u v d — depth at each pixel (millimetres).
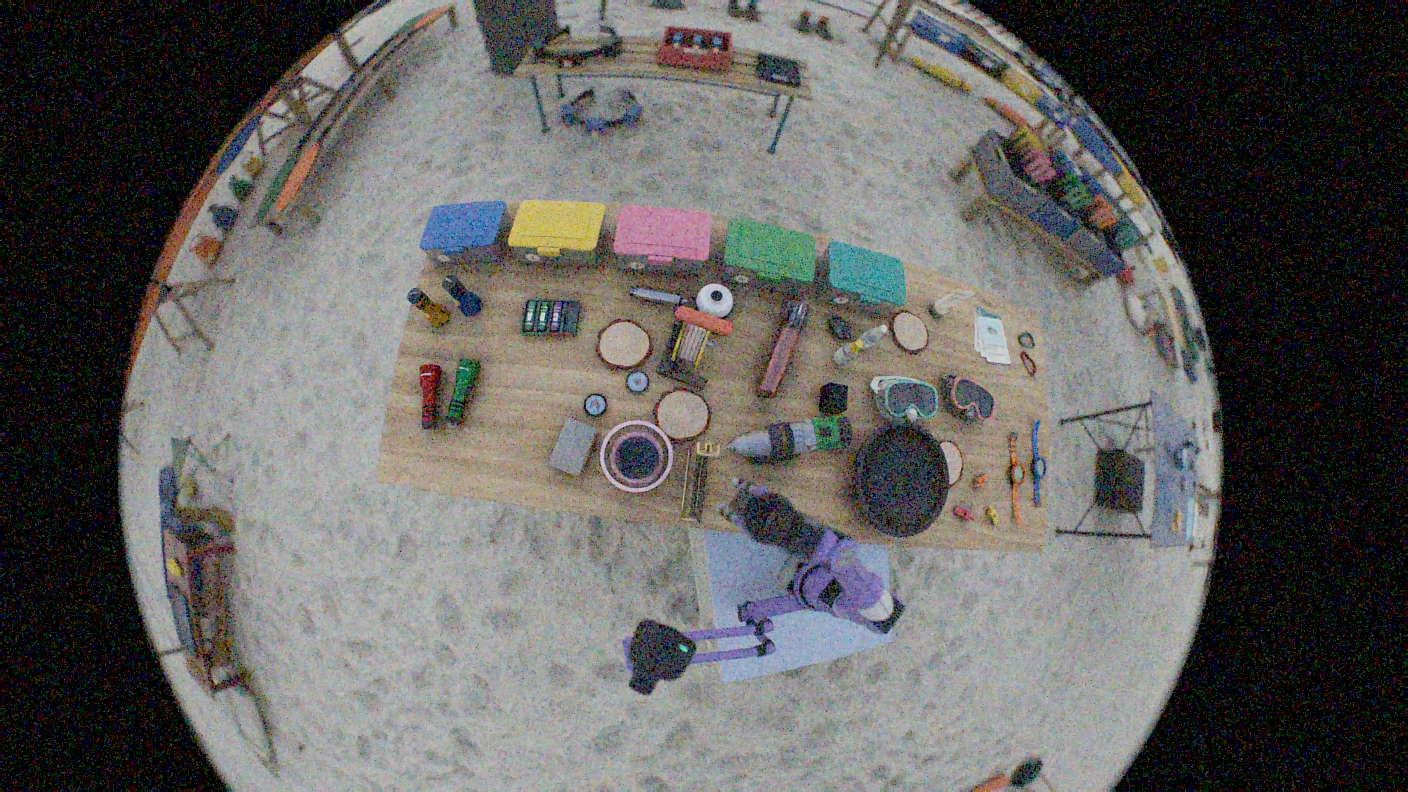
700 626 1484
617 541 1642
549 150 1739
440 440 905
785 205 1777
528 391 923
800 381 956
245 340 1587
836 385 901
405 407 904
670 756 1591
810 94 1355
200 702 1339
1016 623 1713
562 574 1622
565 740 1573
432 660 1564
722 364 948
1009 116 1950
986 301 1009
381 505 1595
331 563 1561
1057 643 1724
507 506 1628
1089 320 1886
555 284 941
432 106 1735
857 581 527
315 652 1519
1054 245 1685
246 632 1481
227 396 1560
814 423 721
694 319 759
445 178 1704
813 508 939
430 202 1692
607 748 1580
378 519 1591
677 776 1585
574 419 924
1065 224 1441
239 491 1538
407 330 916
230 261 1600
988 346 993
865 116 1868
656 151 1765
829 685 1646
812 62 1891
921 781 1632
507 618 1598
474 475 905
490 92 1756
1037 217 1530
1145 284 2049
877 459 931
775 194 1779
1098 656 1743
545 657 1596
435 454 902
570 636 1608
